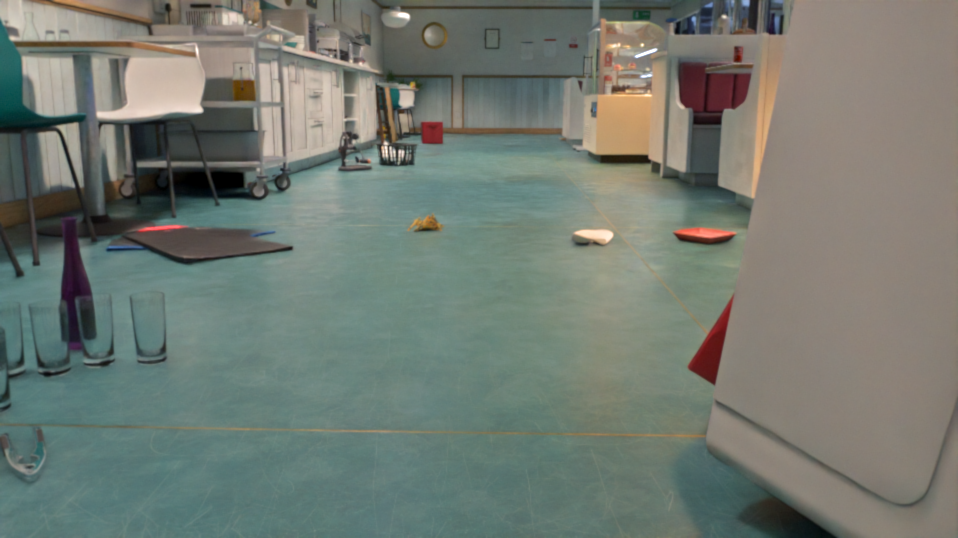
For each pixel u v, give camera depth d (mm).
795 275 888
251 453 1229
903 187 776
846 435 856
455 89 14247
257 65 4286
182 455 1220
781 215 895
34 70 3648
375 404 1432
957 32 719
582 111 10057
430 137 10620
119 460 1201
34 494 1095
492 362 1668
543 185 5291
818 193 854
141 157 4747
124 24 4511
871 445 833
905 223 778
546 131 14336
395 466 1188
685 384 1541
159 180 4899
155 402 1435
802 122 861
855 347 837
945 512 779
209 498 1088
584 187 5177
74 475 1152
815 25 835
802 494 915
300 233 3303
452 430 1320
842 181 829
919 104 755
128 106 4044
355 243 3074
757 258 928
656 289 2333
